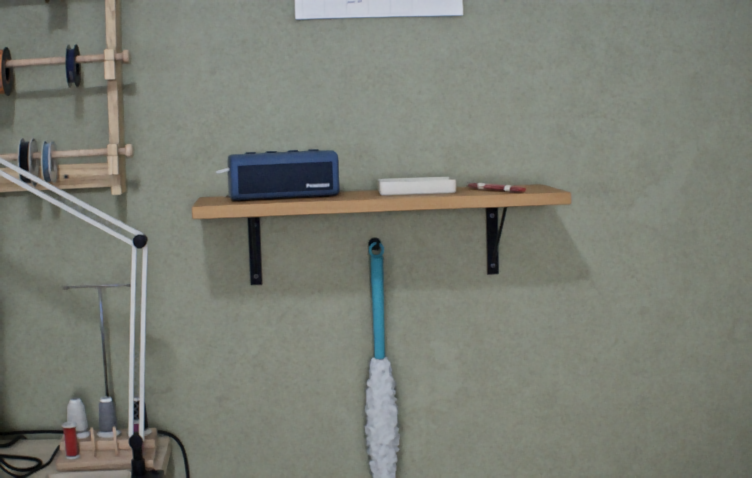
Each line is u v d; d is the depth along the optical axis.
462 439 1.995
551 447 2.013
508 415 1.998
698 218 1.991
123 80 1.875
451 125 1.933
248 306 1.935
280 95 1.902
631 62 1.949
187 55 1.880
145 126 1.886
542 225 1.966
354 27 1.900
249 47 1.888
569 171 1.960
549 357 1.993
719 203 1.992
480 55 1.924
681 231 1.991
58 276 1.900
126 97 1.878
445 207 1.755
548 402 2.003
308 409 1.964
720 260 2.004
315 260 1.937
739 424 2.043
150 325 1.924
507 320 1.979
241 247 1.923
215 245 1.919
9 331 1.902
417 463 1.993
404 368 1.972
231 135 1.901
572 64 1.940
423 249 1.952
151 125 1.887
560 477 2.021
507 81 1.933
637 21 1.942
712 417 2.036
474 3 1.914
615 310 1.995
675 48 1.954
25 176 1.771
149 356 1.929
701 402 2.031
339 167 1.924
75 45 1.768
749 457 2.053
